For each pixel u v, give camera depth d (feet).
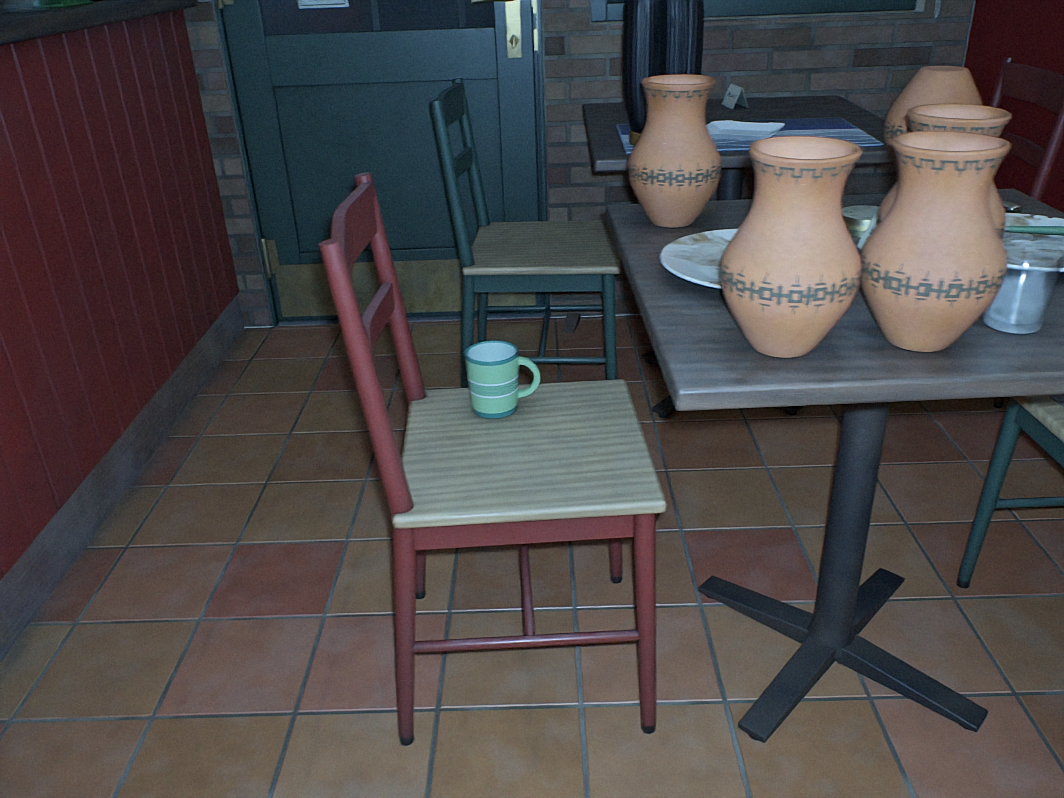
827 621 5.112
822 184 2.952
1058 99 6.909
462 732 4.892
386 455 3.993
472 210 9.716
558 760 4.703
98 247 6.826
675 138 4.529
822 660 5.072
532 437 4.729
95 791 4.628
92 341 6.683
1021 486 6.836
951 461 7.195
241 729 4.963
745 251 3.119
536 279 7.290
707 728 4.859
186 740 4.907
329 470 7.389
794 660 5.094
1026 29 7.797
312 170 9.507
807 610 5.674
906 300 3.122
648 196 4.677
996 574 5.924
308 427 8.064
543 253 7.491
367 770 4.688
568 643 4.565
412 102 9.187
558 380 8.763
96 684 5.308
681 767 4.638
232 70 9.020
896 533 6.361
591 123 7.589
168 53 8.247
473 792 4.544
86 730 4.995
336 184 9.578
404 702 4.675
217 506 6.966
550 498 4.208
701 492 6.911
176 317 8.234
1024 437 7.483
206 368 9.002
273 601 5.928
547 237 7.889
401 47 8.903
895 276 3.110
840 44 8.869
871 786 4.496
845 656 5.145
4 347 5.598
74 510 6.410
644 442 4.650
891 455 7.300
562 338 9.663
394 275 4.841
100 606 5.943
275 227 9.756
